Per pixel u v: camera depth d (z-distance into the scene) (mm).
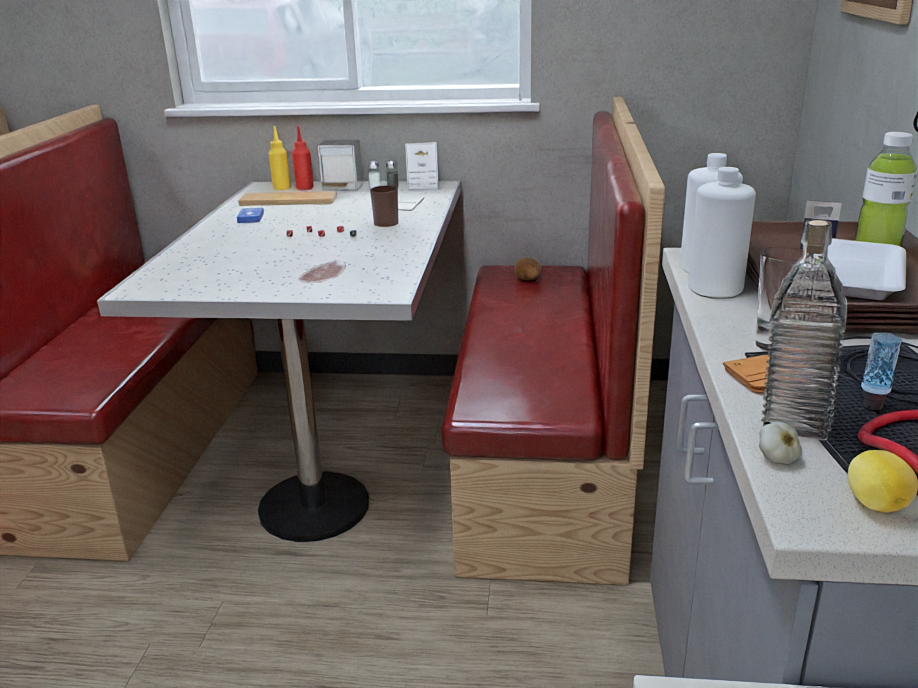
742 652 1046
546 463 1953
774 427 923
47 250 2446
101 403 2080
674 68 2596
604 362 1950
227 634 1977
